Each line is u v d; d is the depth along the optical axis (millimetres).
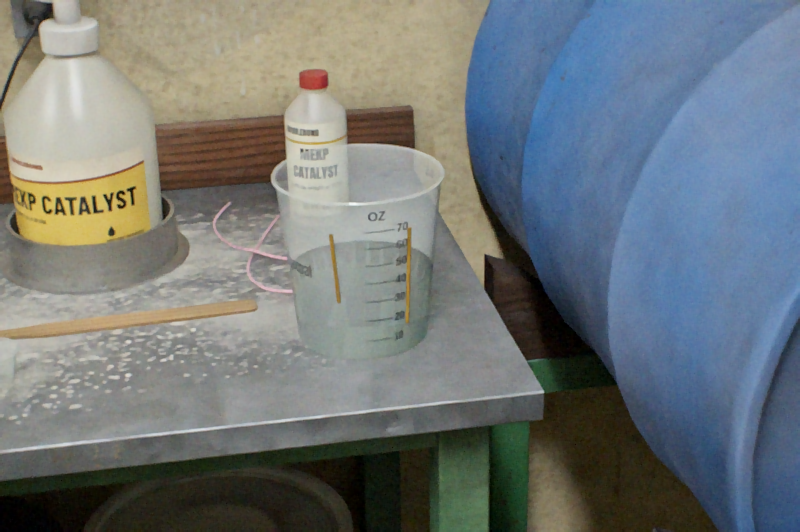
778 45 1199
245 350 1394
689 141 1217
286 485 1798
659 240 1212
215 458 1319
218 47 1762
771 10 1253
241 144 1785
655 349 1212
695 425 1141
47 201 1504
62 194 1496
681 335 1155
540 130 1524
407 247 1327
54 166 1484
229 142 1781
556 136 1481
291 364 1365
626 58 1388
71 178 1488
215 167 1791
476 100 1780
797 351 1028
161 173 1782
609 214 1323
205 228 1677
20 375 1356
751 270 1065
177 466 1315
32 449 1237
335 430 1284
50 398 1315
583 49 1482
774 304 1014
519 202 1626
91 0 1712
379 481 1941
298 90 1804
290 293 1510
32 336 1425
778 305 1009
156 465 1311
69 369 1365
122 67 1751
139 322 1447
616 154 1332
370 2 1775
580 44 1491
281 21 1764
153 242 1549
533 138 1533
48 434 1256
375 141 1816
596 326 1402
